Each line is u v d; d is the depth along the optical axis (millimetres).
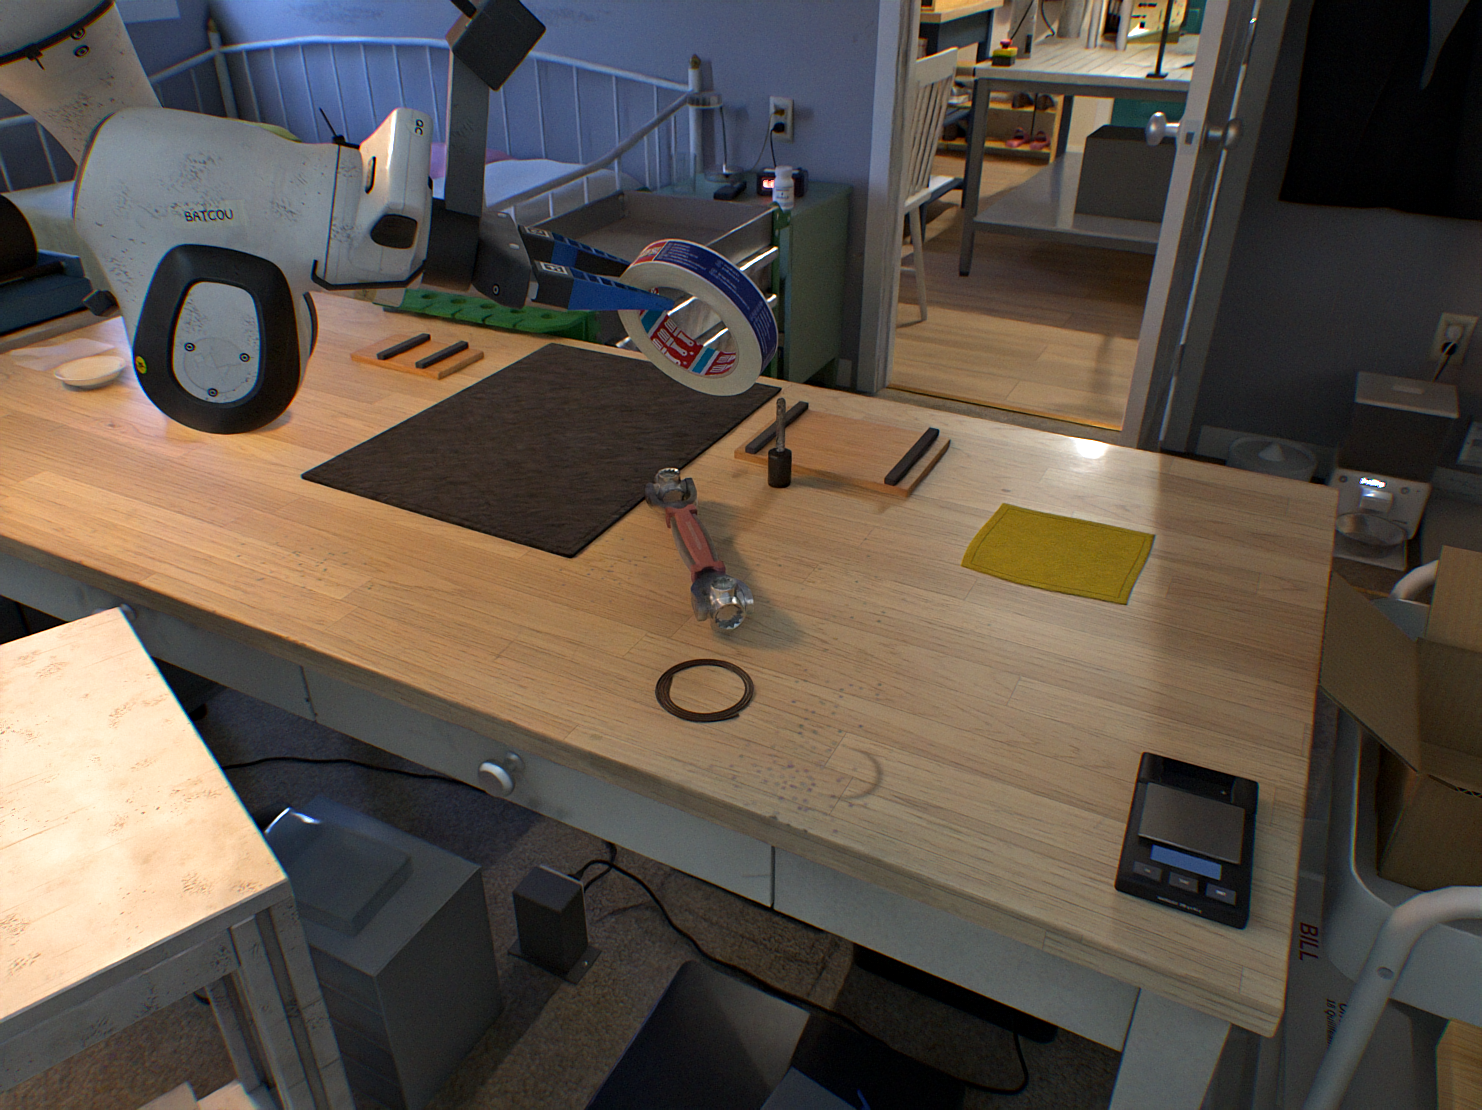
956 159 6236
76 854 706
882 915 778
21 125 3400
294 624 926
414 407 1318
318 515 1088
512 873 1682
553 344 1492
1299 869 1191
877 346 3232
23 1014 610
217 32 3849
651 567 1005
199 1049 1428
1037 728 811
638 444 1220
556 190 2876
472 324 1574
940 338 3718
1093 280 4277
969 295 4118
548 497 1113
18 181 3430
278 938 704
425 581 984
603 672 869
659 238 2102
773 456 1122
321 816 1412
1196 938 648
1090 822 729
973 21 4672
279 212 623
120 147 593
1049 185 4656
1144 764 753
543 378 1387
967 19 4596
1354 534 2556
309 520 1080
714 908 1624
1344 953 747
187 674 1924
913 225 3681
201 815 735
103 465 1183
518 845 1732
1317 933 1120
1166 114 5881
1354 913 732
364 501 1114
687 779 764
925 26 4312
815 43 2929
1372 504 2495
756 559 1017
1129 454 1209
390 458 1189
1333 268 2606
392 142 608
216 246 618
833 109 2987
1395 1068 993
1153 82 3692
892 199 3034
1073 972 717
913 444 1207
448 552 1027
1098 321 3866
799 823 727
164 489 1136
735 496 1124
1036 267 4428
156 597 978
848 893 784
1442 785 769
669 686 853
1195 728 811
